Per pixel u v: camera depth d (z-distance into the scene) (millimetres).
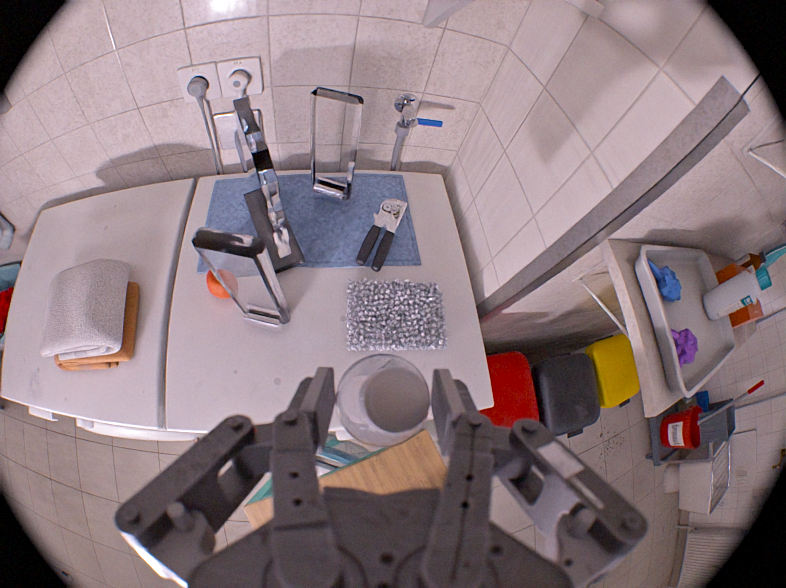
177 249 525
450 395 111
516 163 460
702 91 125
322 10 332
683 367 273
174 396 413
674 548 1061
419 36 397
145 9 220
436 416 122
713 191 214
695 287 348
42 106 248
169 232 520
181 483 57
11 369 302
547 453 74
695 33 97
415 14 355
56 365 336
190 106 442
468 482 62
